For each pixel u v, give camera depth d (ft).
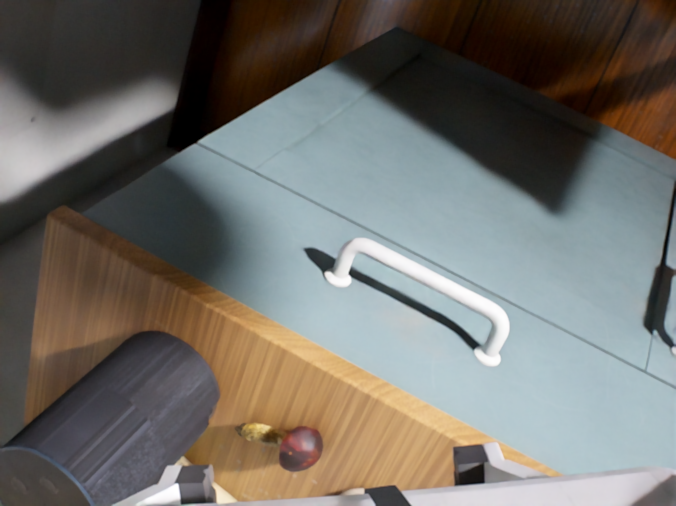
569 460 1.909
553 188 3.093
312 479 2.045
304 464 1.910
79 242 2.011
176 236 2.143
